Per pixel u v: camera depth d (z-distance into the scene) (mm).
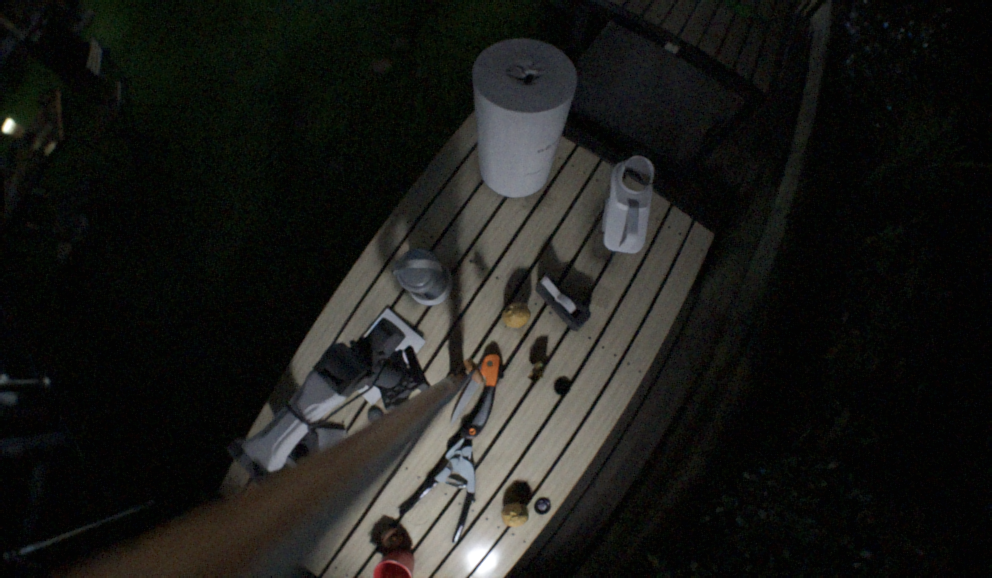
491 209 971
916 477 1389
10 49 1994
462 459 835
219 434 1594
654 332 905
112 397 1622
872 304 996
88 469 1524
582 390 883
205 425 1603
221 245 1781
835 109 1144
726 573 712
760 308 1024
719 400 972
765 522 617
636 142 1766
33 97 2267
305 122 1901
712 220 956
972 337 1536
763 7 1144
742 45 1102
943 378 1501
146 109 2016
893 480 1406
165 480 1540
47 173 1987
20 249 1859
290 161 1858
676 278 928
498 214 969
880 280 1011
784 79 1406
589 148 1000
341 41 2022
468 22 2017
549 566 1060
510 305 881
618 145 1818
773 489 647
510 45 630
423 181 991
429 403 424
